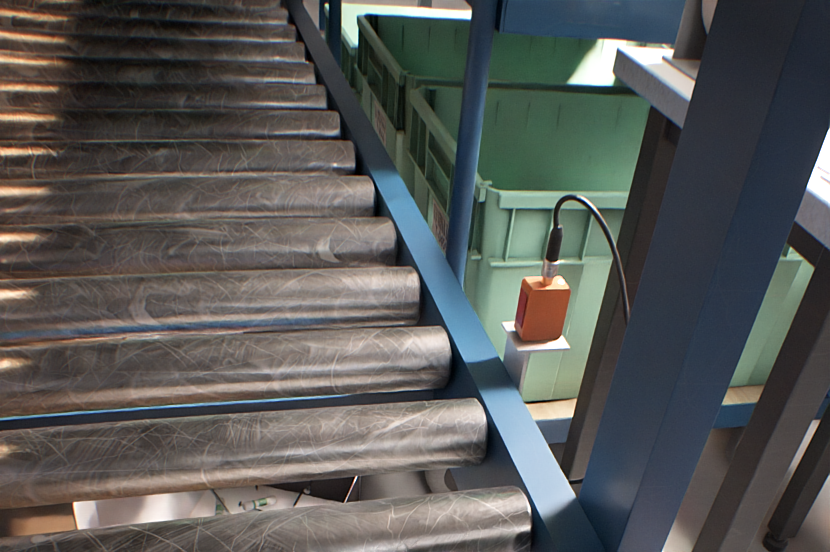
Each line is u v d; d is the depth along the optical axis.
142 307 0.659
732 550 0.785
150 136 0.928
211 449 0.538
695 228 0.384
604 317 0.944
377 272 0.716
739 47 0.336
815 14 0.303
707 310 0.389
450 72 1.616
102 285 0.652
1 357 0.570
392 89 1.335
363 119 0.998
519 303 0.609
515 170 1.350
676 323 0.409
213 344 0.610
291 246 0.761
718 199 0.364
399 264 0.810
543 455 0.572
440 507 0.513
